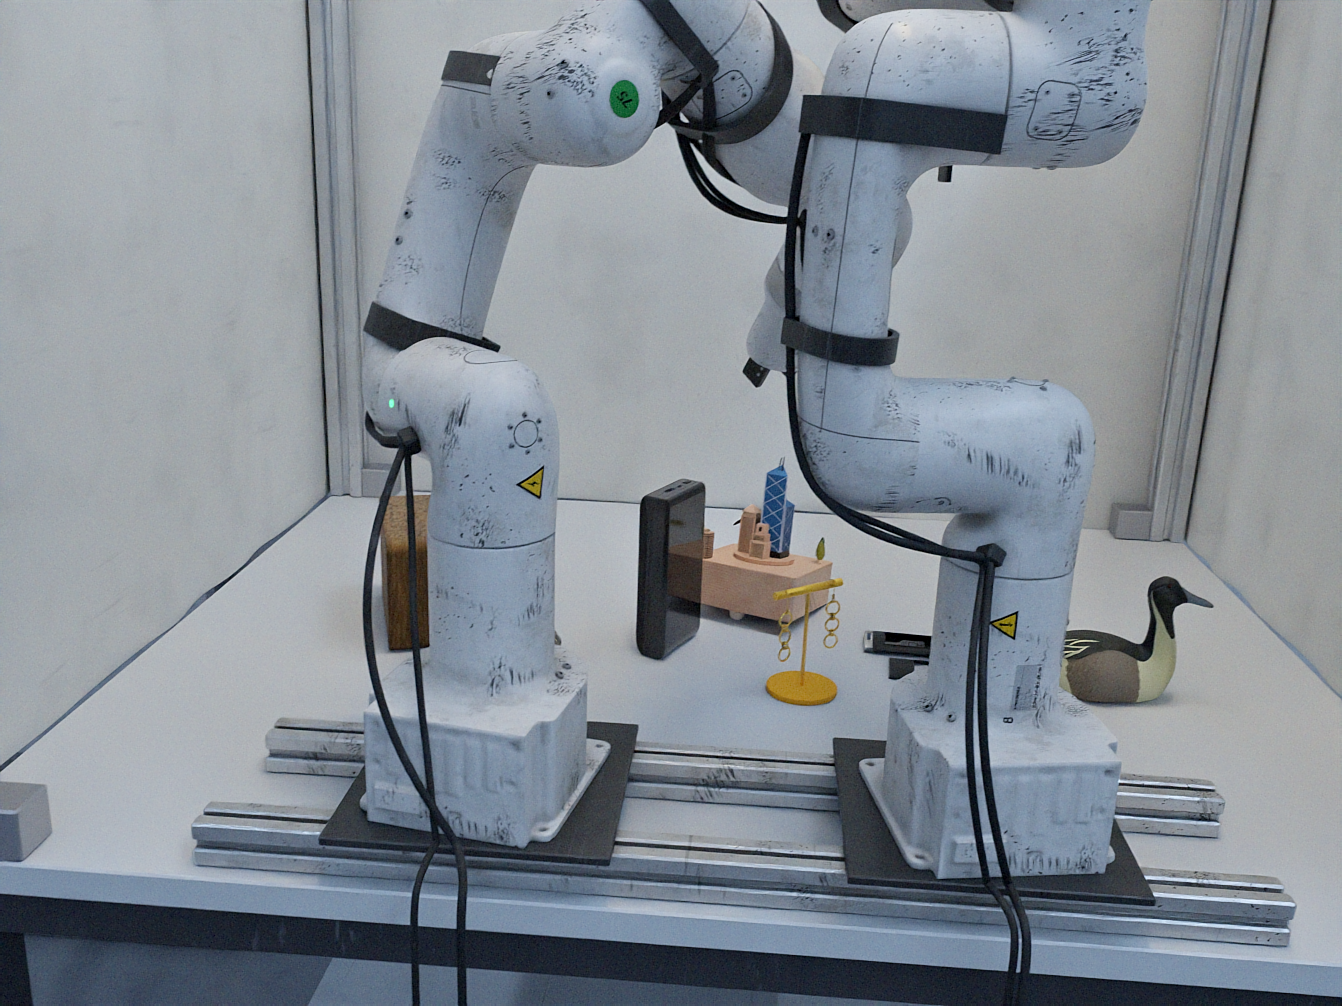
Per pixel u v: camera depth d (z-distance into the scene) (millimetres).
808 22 1407
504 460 732
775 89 773
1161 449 1477
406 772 723
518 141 758
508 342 1534
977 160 678
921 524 1535
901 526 1524
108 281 1011
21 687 917
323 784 888
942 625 766
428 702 768
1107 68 648
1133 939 747
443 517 750
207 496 1222
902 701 793
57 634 962
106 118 992
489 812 751
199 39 1146
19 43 872
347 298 1490
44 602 941
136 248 1047
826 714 1023
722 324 1510
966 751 678
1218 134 1365
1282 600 1224
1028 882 737
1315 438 1172
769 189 827
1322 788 933
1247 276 1360
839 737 985
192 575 1200
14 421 890
